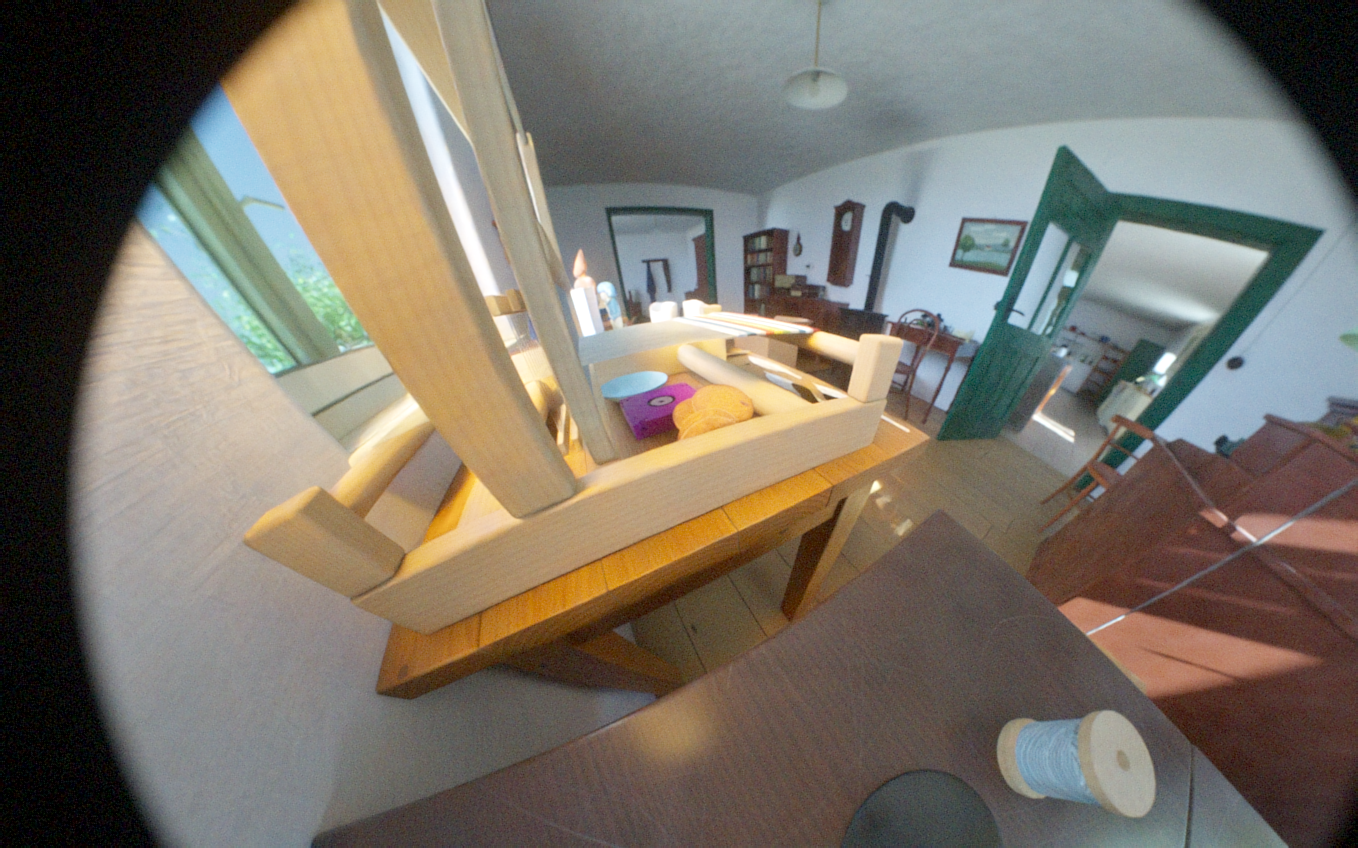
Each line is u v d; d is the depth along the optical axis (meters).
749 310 3.959
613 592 0.154
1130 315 2.693
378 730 0.071
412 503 0.168
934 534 0.159
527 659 0.199
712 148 1.442
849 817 0.063
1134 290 1.759
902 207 1.403
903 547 0.152
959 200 1.150
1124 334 2.969
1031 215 0.868
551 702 0.256
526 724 0.196
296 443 0.067
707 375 0.339
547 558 0.138
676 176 1.935
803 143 1.342
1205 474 0.233
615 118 0.902
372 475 0.085
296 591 0.056
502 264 0.567
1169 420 0.716
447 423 0.069
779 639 0.115
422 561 0.091
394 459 0.102
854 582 0.136
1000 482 1.394
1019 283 0.858
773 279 3.039
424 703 0.109
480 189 0.400
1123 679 0.074
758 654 0.110
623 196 2.013
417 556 0.093
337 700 0.057
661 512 0.170
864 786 0.070
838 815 0.064
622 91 0.686
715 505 0.196
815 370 2.795
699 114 0.987
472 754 0.122
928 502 1.244
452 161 0.244
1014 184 0.827
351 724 0.058
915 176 1.259
